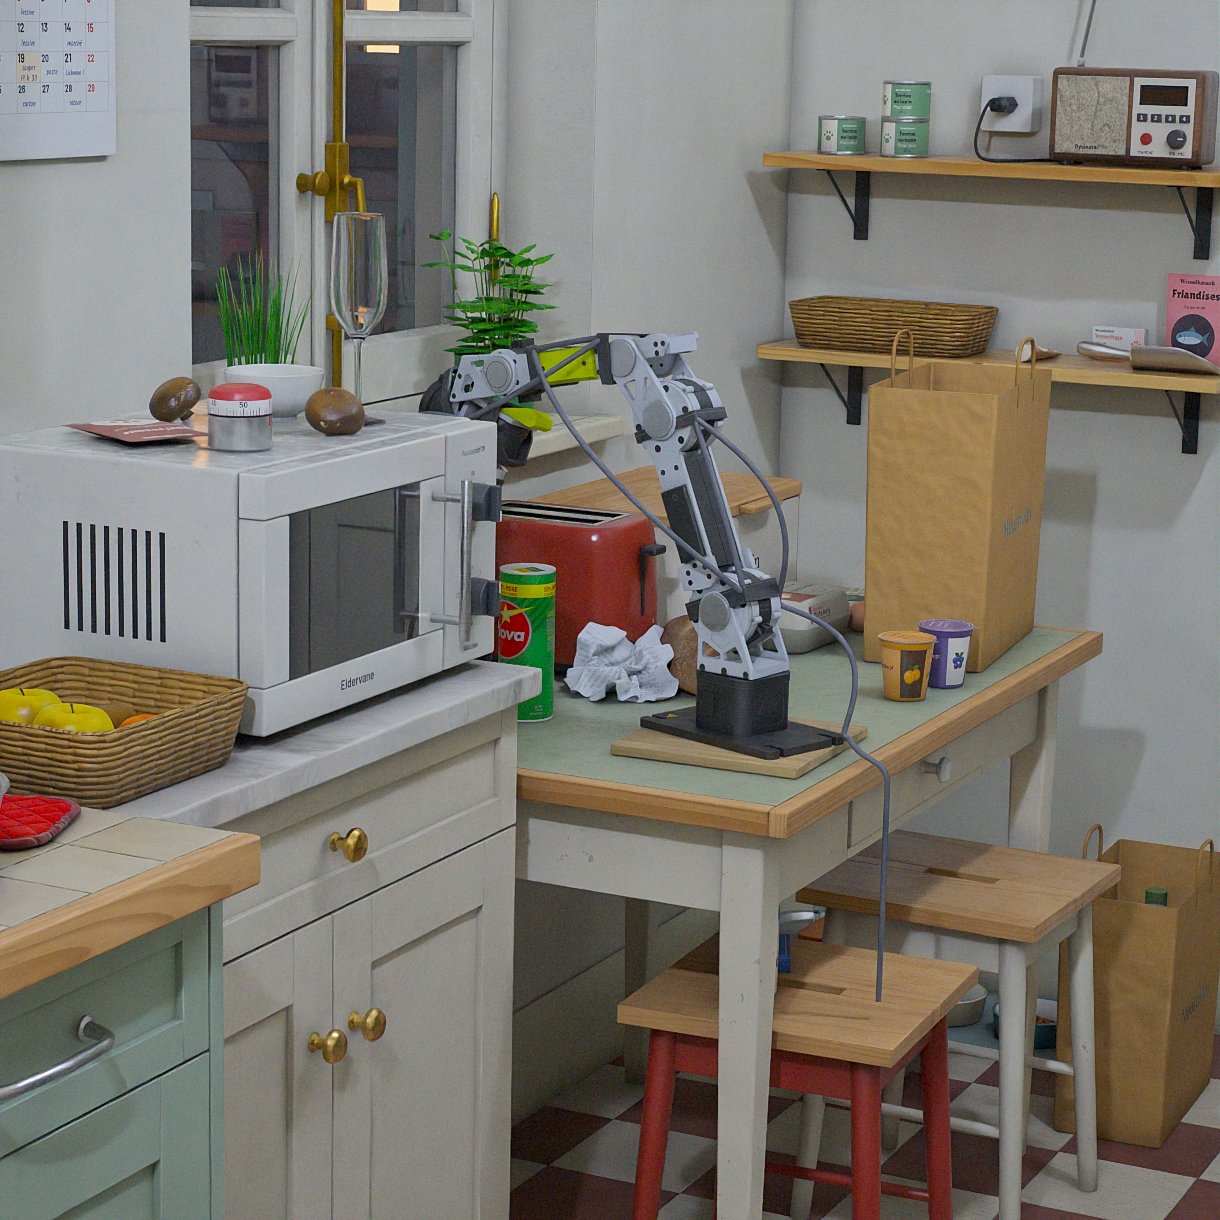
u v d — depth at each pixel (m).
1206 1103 4.419
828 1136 4.254
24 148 3.034
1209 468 4.597
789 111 4.800
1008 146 4.654
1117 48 4.551
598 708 3.570
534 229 4.258
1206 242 4.535
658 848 3.261
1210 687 4.655
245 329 3.513
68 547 2.855
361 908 2.941
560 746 3.381
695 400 3.351
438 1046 3.134
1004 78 4.593
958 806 4.880
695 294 4.553
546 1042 4.330
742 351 4.736
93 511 2.835
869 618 3.846
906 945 3.844
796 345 4.701
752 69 4.652
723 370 4.678
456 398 3.537
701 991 3.440
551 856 3.323
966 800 4.872
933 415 3.763
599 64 4.183
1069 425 4.686
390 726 2.907
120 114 3.192
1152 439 4.630
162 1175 2.432
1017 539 3.927
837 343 4.649
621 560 3.706
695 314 4.561
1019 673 3.814
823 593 3.943
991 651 3.852
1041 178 4.432
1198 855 4.253
